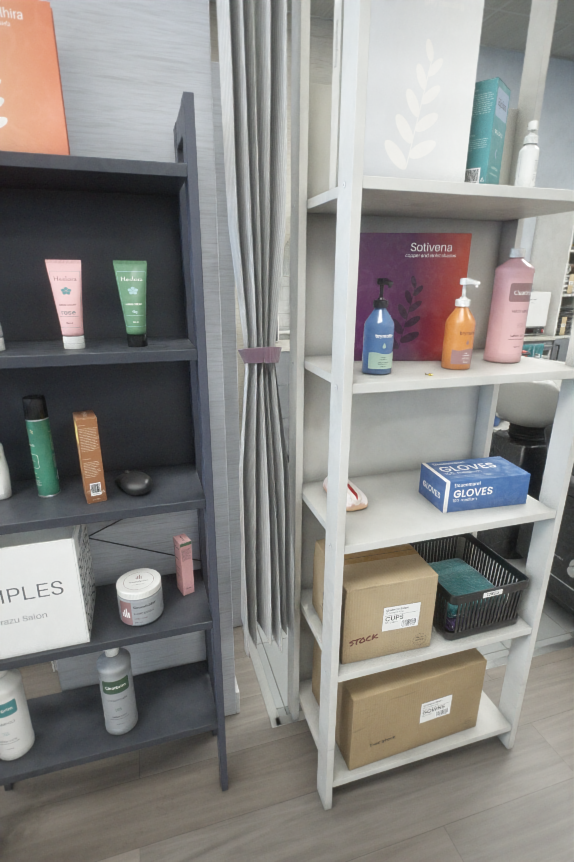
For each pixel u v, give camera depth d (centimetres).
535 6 111.4
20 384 106.2
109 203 100.5
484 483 117.2
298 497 128.1
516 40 340.6
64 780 135.2
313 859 117.2
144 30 93.9
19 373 105.4
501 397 222.3
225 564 137.2
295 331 115.0
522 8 299.9
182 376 116.2
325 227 113.7
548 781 135.6
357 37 72.9
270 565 119.0
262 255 104.6
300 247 107.9
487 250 128.2
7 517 95.2
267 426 115.1
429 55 86.1
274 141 99.3
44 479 102.5
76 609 103.7
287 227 347.3
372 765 129.6
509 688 141.0
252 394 111.8
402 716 128.1
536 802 130.1
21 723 113.2
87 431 96.6
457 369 104.9
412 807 128.8
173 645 140.5
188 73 98.2
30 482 111.3
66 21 90.0
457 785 134.4
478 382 99.4
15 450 110.1
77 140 96.1
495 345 113.2
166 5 93.7
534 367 108.7
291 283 114.7
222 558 136.3
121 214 101.8
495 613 126.3
